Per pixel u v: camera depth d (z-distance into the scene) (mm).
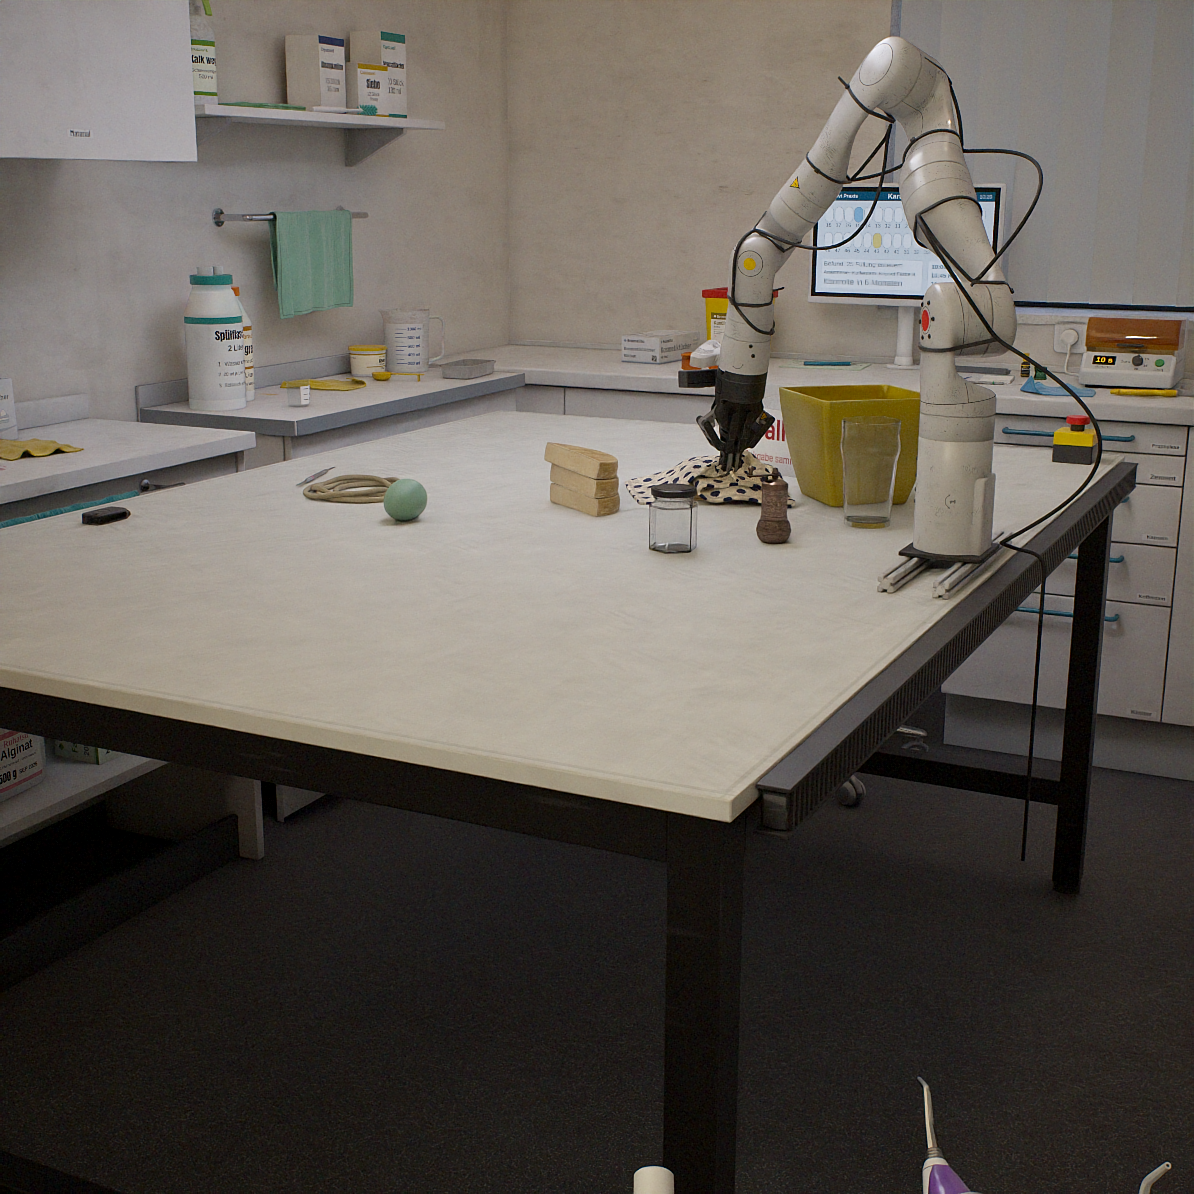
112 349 3254
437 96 4233
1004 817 3464
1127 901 3058
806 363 4155
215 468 2980
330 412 3289
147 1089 2409
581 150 4499
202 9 3382
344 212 3766
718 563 2072
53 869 3181
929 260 3998
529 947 2863
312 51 3569
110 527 2274
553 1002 2671
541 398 4126
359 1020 2610
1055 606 3669
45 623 1775
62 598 1883
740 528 2285
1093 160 4013
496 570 2029
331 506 2429
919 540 2028
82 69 2666
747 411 2443
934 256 3991
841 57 4131
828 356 4305
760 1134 2301
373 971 2773
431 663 1632
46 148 2615
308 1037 2558
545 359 4315
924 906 3033
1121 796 3587
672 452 2937
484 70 4431
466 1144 2274
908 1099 2391
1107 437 3500
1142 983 2743
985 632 1897
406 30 4070
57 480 2583
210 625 1770
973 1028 2594
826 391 2550
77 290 3150
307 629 1755
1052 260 4067
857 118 2181
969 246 2009
